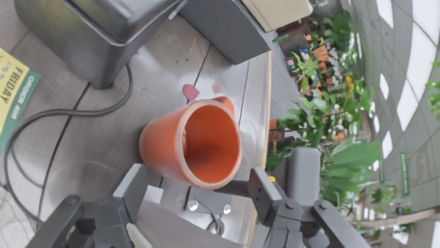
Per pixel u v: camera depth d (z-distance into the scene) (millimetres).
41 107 101
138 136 190
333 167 1440
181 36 278
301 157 130
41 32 82
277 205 71
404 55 1298
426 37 578
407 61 1253
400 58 1473
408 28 910
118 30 74
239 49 334
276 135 1856
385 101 2845
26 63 84
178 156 112
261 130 425
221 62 353
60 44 94
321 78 4428
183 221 124
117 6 63
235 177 302
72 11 62
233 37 309
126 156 172
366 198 5941
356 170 1142
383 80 2677
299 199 111
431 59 607
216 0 242
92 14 65
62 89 123
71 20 69
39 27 76
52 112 108
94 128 149
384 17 1494
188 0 250
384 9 1357
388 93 2507
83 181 124
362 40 3499
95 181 135
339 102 5415
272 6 245
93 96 153
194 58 293
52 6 56
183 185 221
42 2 51
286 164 148
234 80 376
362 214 5911
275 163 1485
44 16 64
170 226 97
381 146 3625
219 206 255
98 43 86
